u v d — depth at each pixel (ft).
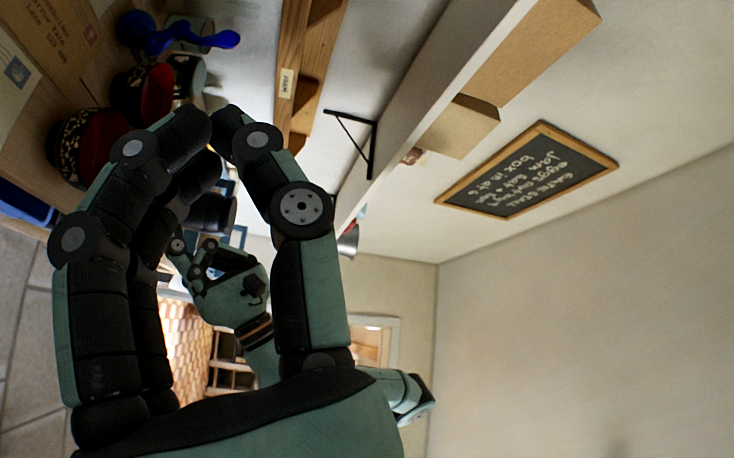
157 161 0.329
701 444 1.864
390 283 7.906
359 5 1.670
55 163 0.852
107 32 0.960
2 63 0.519
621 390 2.951
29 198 1.944
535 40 1.159
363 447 0.251
